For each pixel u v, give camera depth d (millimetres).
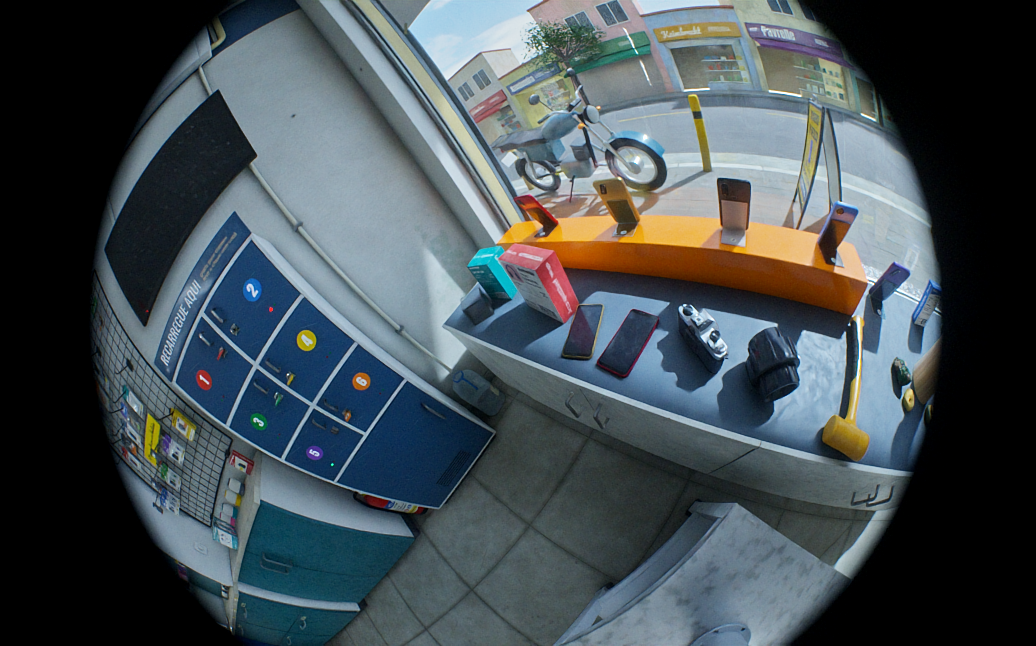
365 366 628
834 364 191
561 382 580
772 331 265
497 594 570
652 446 610
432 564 746
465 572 683
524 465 967
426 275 1007
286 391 458
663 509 590
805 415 201
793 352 215
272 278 404
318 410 531
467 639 399
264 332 404
